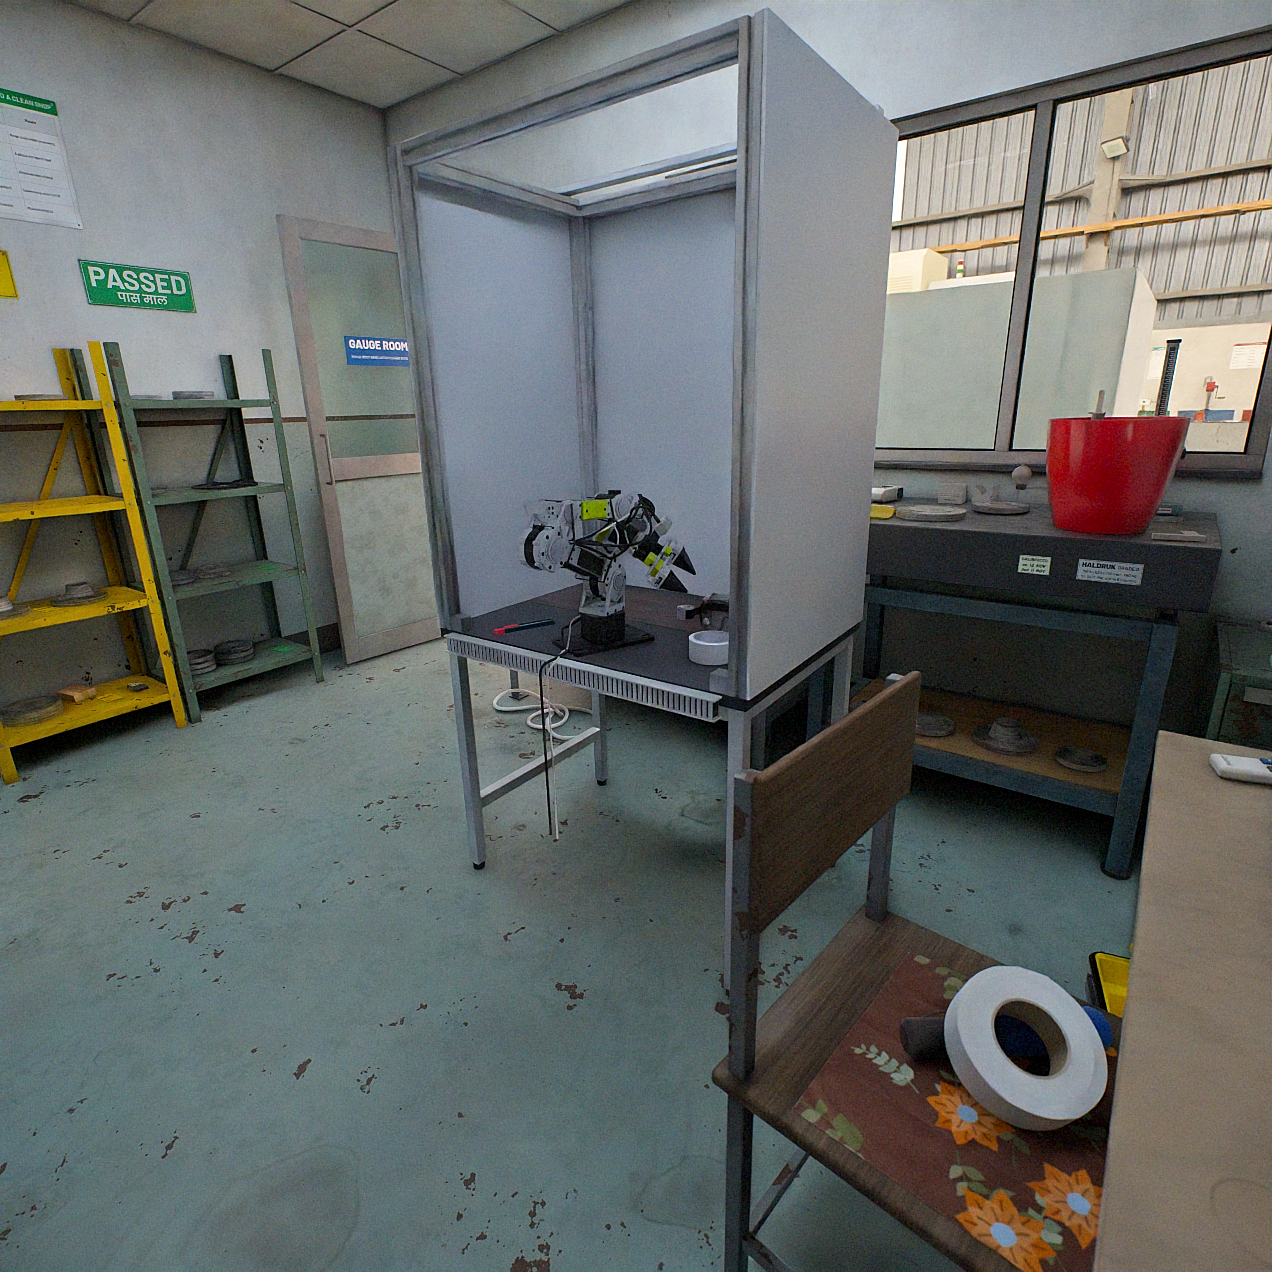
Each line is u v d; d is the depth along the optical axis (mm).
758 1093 837
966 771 2087
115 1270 1085
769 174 1081
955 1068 824
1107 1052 877
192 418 3179
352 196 3595
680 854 2056
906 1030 867
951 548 1919
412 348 1609
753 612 1274
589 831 2179
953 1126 793
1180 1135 485
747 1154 899
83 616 2650
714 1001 1546
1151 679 1751
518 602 2025
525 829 2198
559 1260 1083
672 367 1922
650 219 1851
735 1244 940
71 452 2854
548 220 1892
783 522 1317
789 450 1290
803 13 2391
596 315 2021
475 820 1962
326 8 2720
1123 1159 471
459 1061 1419
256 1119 1312
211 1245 1114
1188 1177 459
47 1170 1232
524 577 2029
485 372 1801
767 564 1290
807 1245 1094
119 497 2876
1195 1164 467
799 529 1382
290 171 3342
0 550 2728
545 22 2858
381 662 3704
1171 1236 427
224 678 3093
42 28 2589
